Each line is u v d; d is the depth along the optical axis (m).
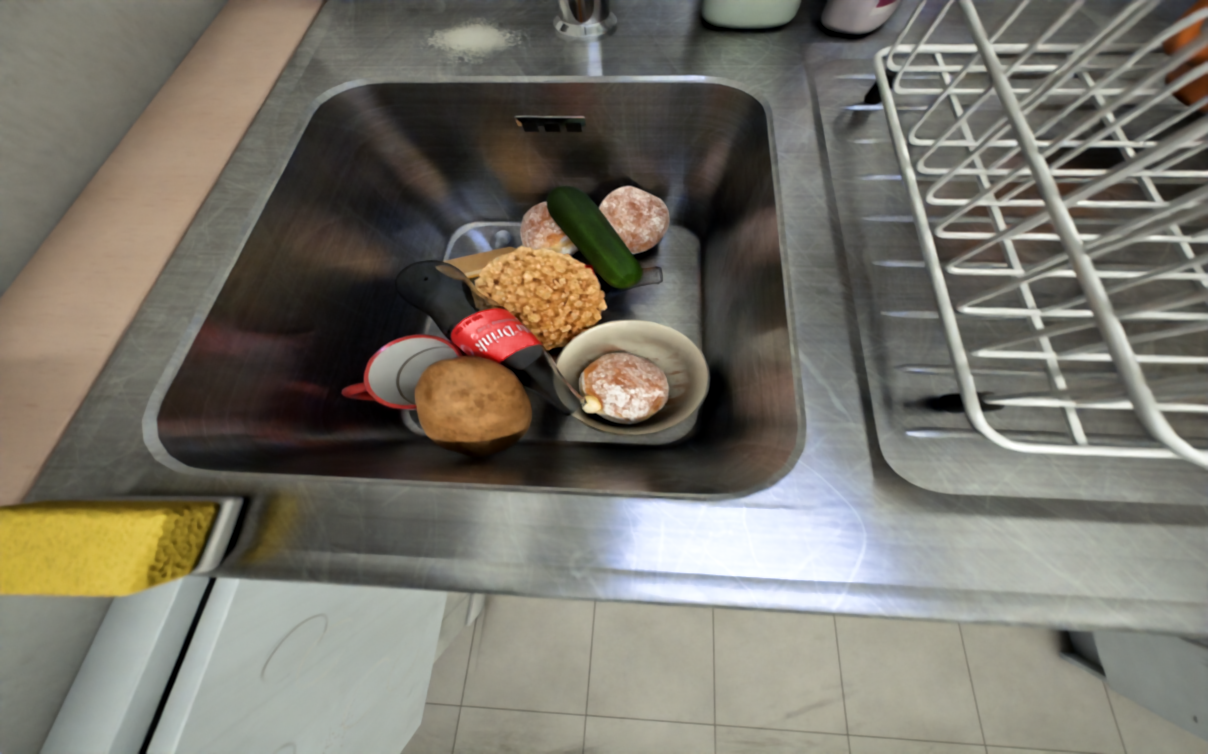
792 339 0.176
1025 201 0.176
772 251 0.206
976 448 0.160
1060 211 0.113
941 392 0.169
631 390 0.270
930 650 0.833
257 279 0.215
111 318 0.189
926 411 0.166
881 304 0.186
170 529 0.129
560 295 0.307
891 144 0.225
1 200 0.195
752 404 0.217
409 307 0.347
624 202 0.320
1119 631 0.130
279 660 0.303
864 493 0.149
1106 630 0.130
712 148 0.294
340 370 0.274
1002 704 0.795
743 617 0.865
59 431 0.168
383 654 0.436
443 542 0.147
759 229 0.229
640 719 0.804
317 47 0.267
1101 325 0.101
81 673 0.232
